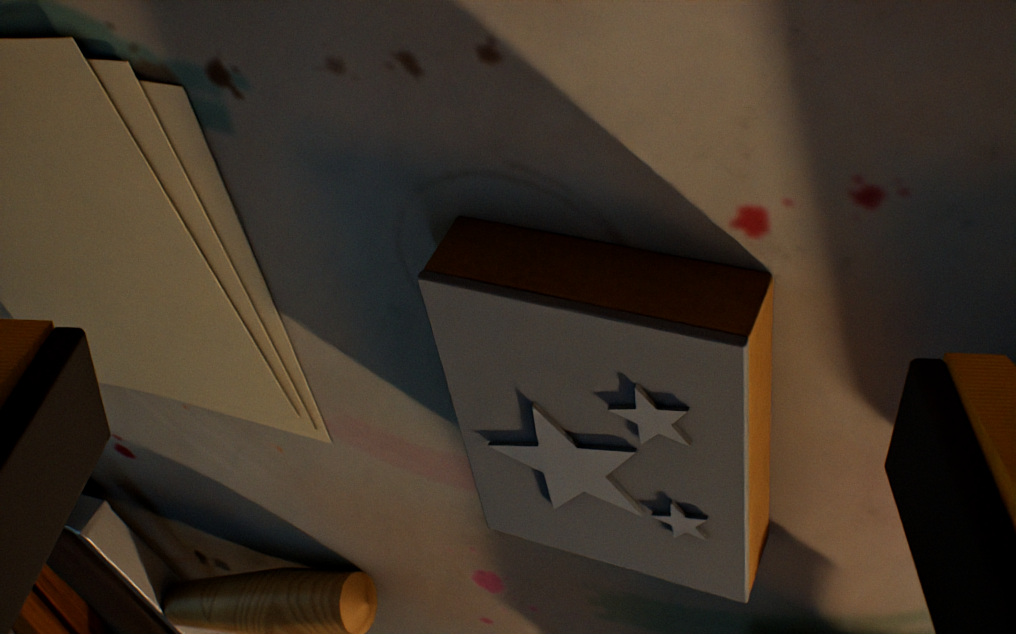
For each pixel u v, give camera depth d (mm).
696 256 252
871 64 202
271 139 282
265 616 444
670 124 229
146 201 319
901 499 69
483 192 265
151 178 310
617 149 239
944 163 210
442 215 277
